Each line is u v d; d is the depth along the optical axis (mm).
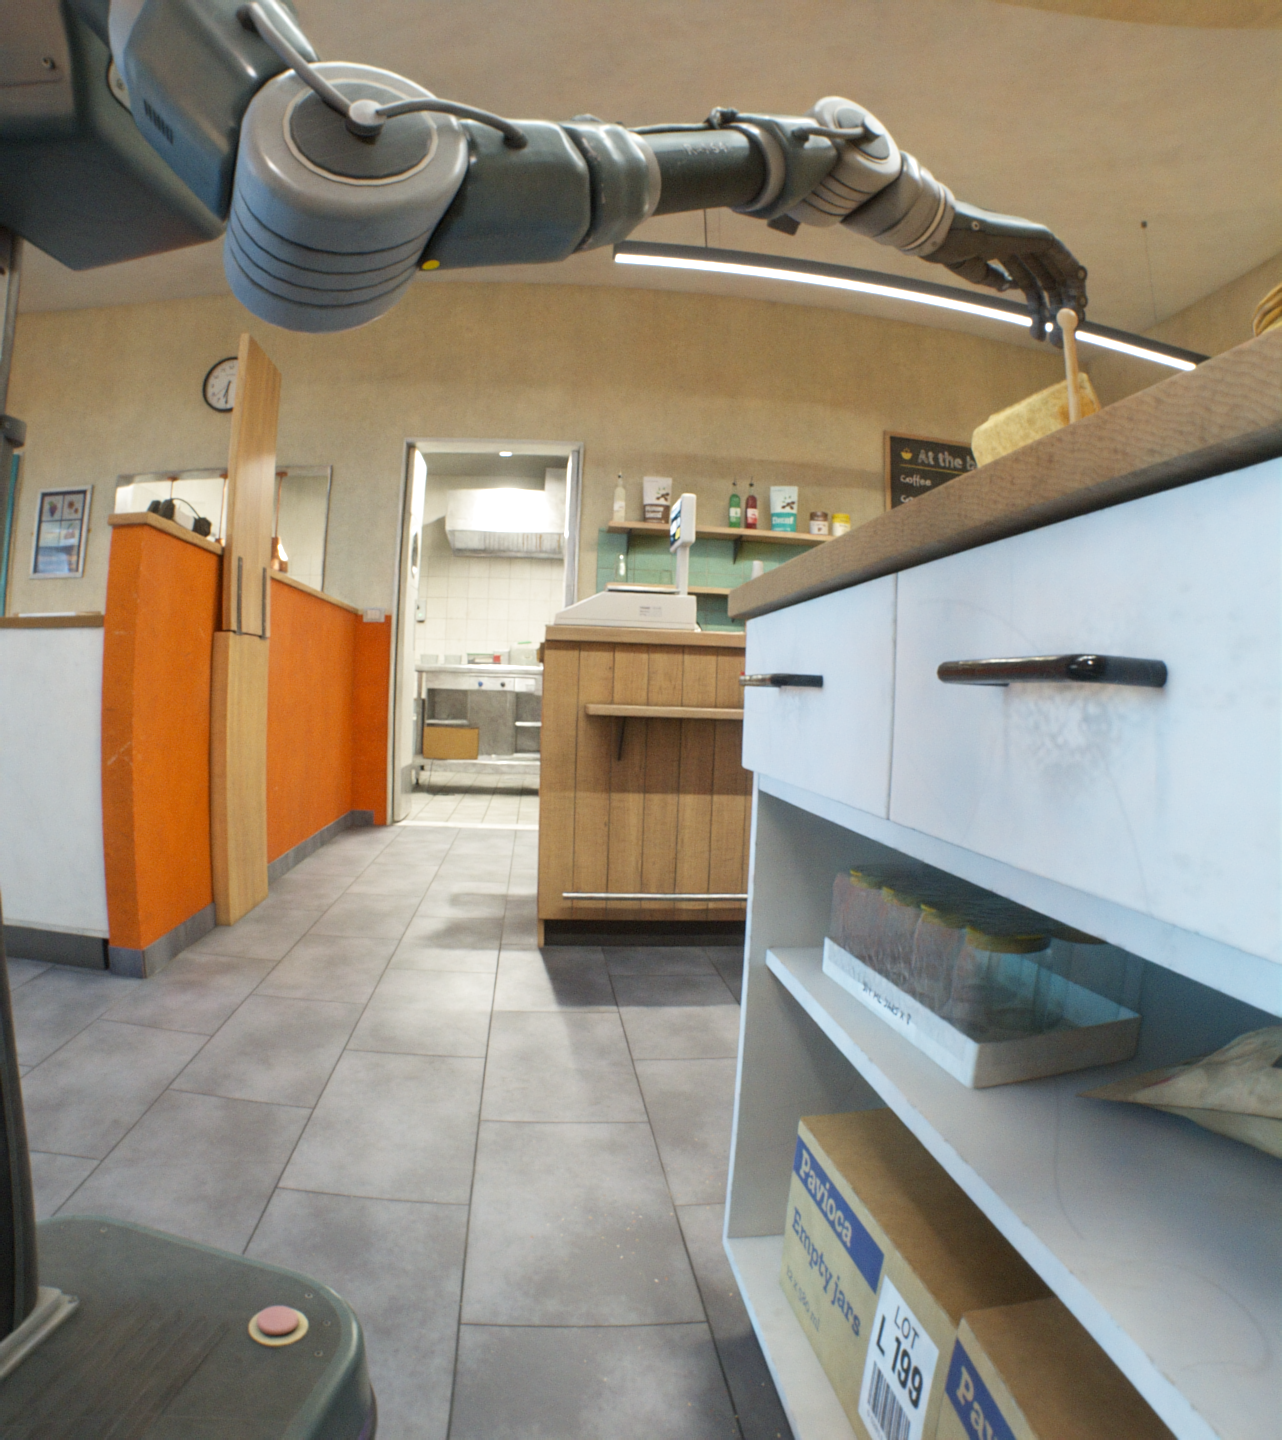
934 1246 607
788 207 461
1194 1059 564
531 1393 799
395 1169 1298
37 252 3858
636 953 2667
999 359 5222
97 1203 1034
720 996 2283
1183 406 245
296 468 4814
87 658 2000
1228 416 223
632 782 2681
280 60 288
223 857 2614
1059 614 355
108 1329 545
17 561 4606
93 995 1845
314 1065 1673
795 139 431
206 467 4734
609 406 4976
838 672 652
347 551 4852
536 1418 760
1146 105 2683
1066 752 349
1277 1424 268
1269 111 2703
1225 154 2898
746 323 5040
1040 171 3179
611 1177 1333
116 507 4680
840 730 644
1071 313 432
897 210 494
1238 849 237
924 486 5168
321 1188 1202
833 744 659
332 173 286
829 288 4788
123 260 533
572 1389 810
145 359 4649
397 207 299
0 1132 510
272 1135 1348
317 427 4800
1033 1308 485
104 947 2041
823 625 689
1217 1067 448
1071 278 550
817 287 4792
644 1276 1052
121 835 2013
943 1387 500
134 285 4370
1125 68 2531
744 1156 979
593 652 2655
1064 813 348
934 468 5171
